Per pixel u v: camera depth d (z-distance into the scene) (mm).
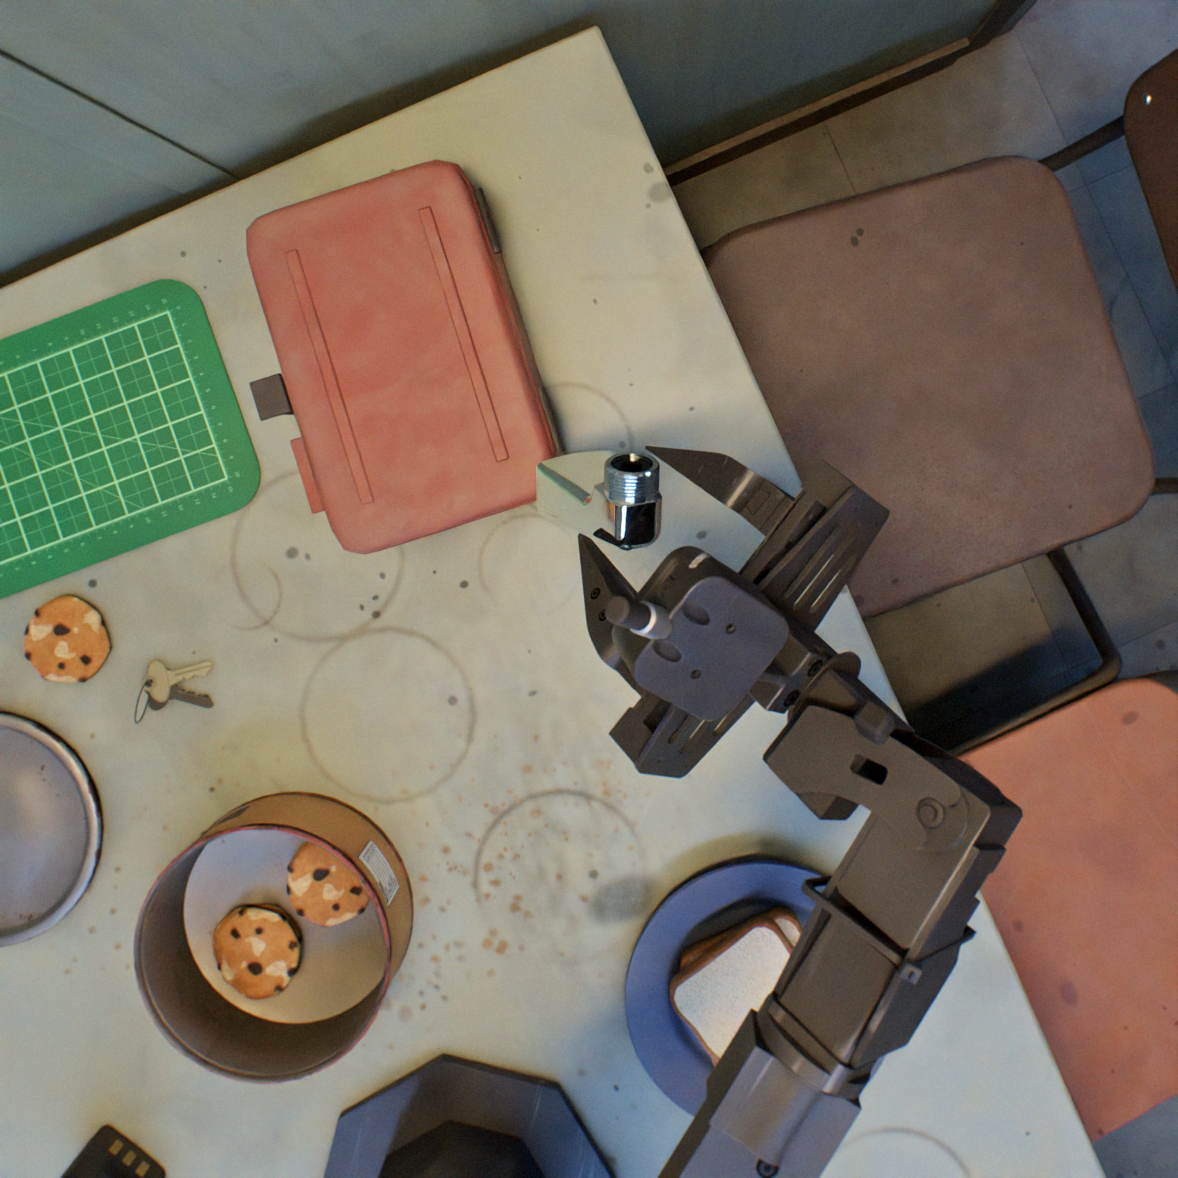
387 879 746
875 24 1200
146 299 793
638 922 780
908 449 1079
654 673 378
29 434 790
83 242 828
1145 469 1078
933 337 1083
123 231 842
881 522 486
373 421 708
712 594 376
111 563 790
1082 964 1061
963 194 1088
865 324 1084
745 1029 417
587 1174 764
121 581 789
